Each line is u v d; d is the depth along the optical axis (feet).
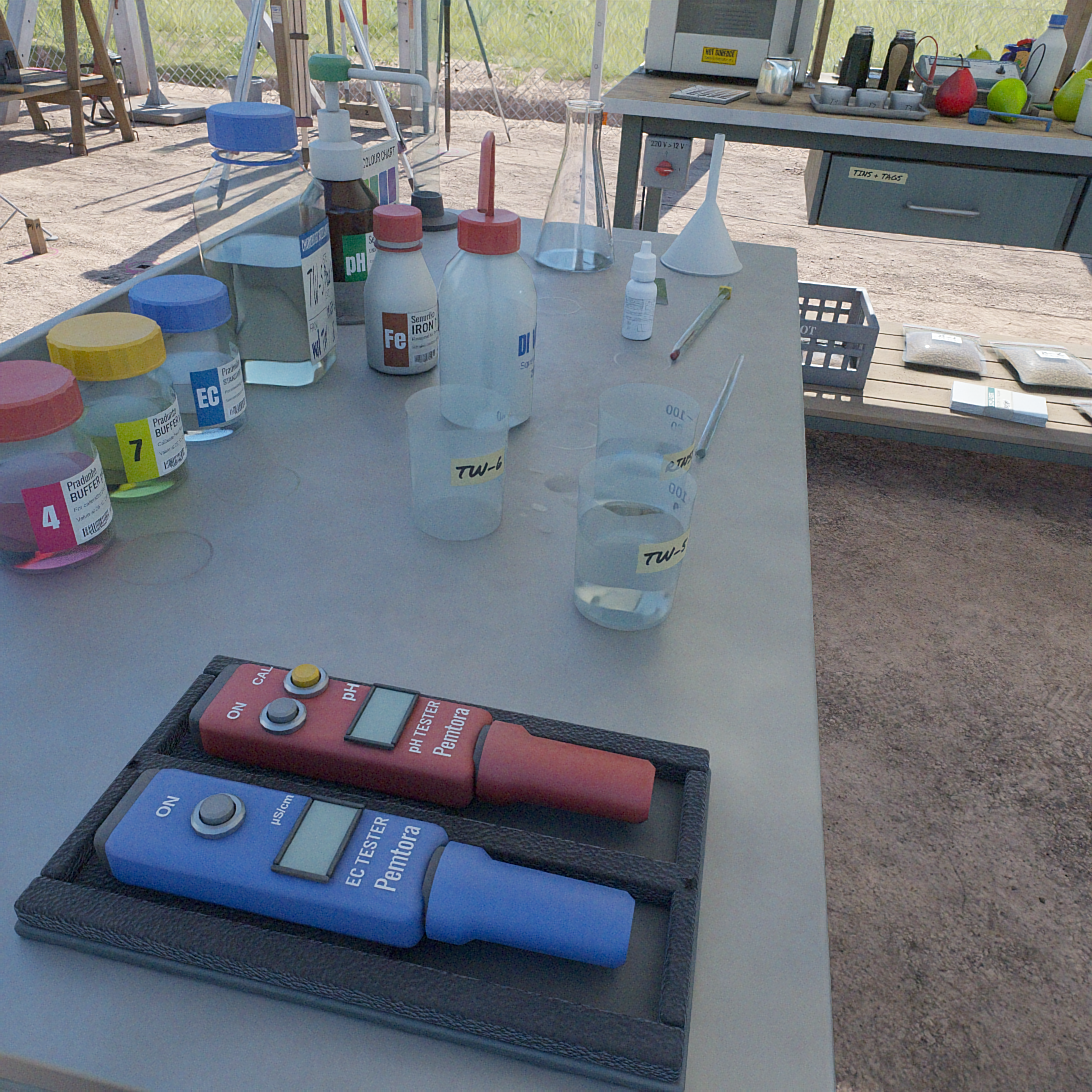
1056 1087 3.400
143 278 2.148
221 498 1.669
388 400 2.053
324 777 1.072
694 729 1.246
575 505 1.719
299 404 2.010
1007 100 5.687
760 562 1.595
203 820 0.934
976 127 5.493
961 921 3.957
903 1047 3.487
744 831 1.107
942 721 4.987
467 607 1.441
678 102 5.692
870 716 4.985
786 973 0.957
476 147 17.409
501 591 1.481
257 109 1.843
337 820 0.950
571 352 2.352
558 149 17.712
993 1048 3.505
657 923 0.974
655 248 3.196
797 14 6.107
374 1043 0.873
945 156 5.625
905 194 5.732
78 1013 0.882
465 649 1.357
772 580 1.551
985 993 3.689
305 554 1.537
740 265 3.044
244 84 12.210
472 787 1.047
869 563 6.243
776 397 2.188
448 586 1.485
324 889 0.892
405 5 17.874
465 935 0.896
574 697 1.284
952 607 5.873
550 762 1.041
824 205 5.863
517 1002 0.860
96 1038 0.864
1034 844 4.326
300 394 2.052
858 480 7.225
